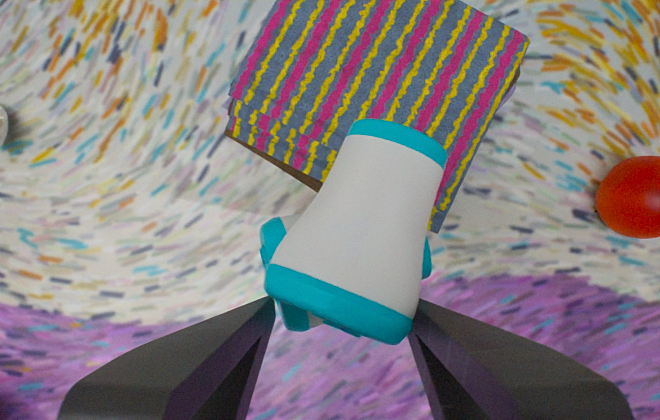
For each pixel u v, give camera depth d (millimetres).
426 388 117
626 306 284
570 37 285
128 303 289
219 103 289
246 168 288
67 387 290
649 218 242
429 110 247
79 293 290
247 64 249
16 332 290
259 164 288
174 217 289
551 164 285
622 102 285
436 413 108
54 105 290
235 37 289
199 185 289
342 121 248
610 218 262
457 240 286
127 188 289
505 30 247
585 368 74
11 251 291
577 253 285
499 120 286
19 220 290
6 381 290
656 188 237
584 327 285
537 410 65
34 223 290
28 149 290
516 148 286
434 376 112
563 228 285
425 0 247
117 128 290
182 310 289
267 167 288
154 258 289
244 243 288
